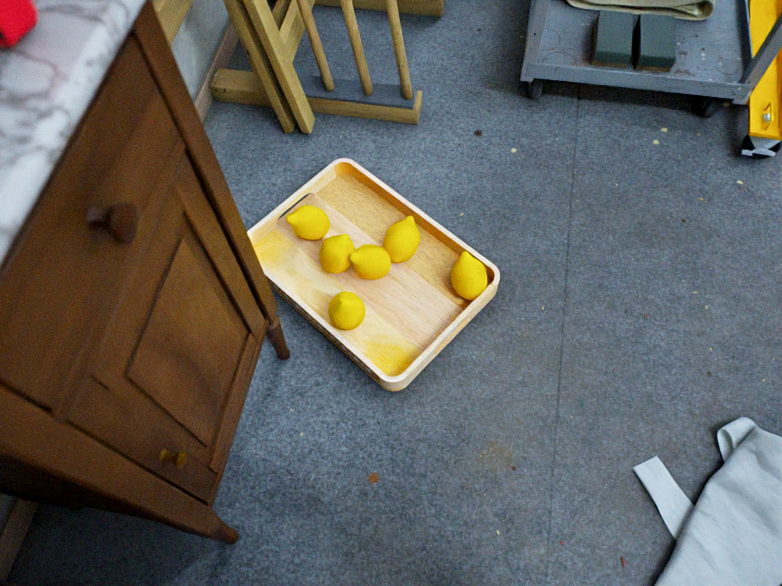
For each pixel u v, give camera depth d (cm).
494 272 114.7
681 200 126.3
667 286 117.4
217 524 86.3
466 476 102.5
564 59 129.8
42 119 39.5
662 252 120.9
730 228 122.8
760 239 121.4
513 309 116.4
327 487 102.5
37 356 43.5
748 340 111.7
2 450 41.4
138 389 60.0
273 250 123.2
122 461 57.1
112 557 98.7
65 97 40.7
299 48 151.3
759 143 126.0
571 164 131.7
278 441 106.4
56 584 97.1
